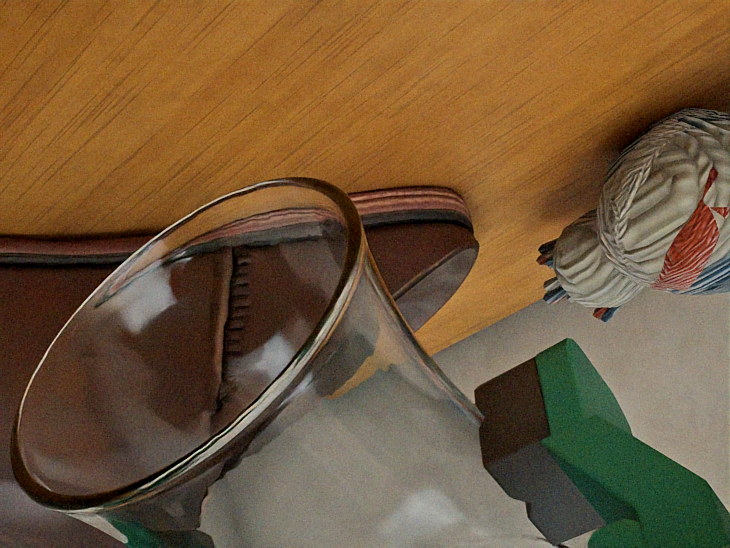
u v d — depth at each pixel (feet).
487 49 0.728
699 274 0.840
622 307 1.202
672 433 1.137
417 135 0.820
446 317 1.240
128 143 0.745
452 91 0.770
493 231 1.029
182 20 0.631
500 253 1.087
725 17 0.754
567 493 0.423
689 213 0.809
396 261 0.867
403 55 0.714
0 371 0.784
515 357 1.307
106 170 0.773
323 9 0.649
